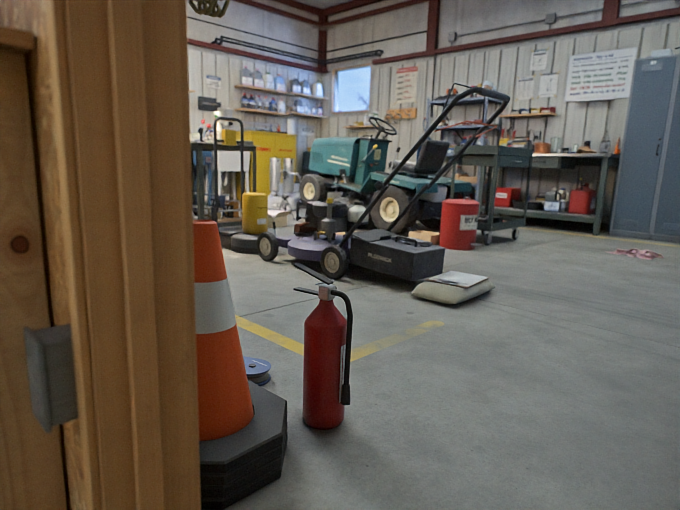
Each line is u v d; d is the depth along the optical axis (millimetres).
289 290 2475
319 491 962
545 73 5759
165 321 593
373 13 7409
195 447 662
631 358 1710
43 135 577
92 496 568
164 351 598
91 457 559
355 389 1405
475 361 1638
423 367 1575
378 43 7496
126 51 500
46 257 633
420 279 2811
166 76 545
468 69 6474
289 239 3163
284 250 3602
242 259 3220
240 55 7249
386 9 7227
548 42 5694
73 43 473
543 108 5693
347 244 2766
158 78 539
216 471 884
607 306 2369
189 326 618
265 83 7453
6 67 561
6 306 600
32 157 594
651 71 4636
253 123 7580
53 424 546
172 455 631
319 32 8228
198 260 938
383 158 5209
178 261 592
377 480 1002
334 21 8005
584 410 1325
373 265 2669
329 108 8402
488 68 6259
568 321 2111
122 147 512
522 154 4242
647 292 2677
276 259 3257
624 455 1119
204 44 6726
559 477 1031
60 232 574
